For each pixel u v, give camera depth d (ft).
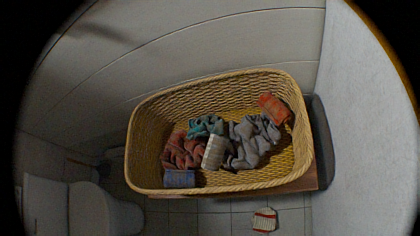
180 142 2.063
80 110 2.135
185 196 2.112
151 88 1.942
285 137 1.884
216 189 1.388
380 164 0.711
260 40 1.313
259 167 1.900
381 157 0.696
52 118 2.149
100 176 4.657
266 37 1.272
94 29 0.958
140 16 0.980
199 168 2.105
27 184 2.015
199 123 2.087
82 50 1.131
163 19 1.056
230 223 3.275
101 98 1.967
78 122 2.474
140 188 1.625
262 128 1.852
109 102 2.091
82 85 1.621
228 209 3.349
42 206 2.316
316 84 1.780
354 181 1.103
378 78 0.581
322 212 2.122
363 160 0.935
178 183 1.898
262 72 1.531
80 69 1.363
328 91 1.438
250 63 1.618
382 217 0.661
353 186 1.122
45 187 2.477
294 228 2.900
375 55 0.532
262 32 1.221
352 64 0.820
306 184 1.734
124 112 2.401
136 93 1.998
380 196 0.707
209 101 1.997
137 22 1.031
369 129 0.806
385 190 0.654
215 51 1.461
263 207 3.112
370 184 0.840
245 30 1.213
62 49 1.006
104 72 1.520
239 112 2.114
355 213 1.061
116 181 4.383
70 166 3.724
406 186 0.460
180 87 1.747
